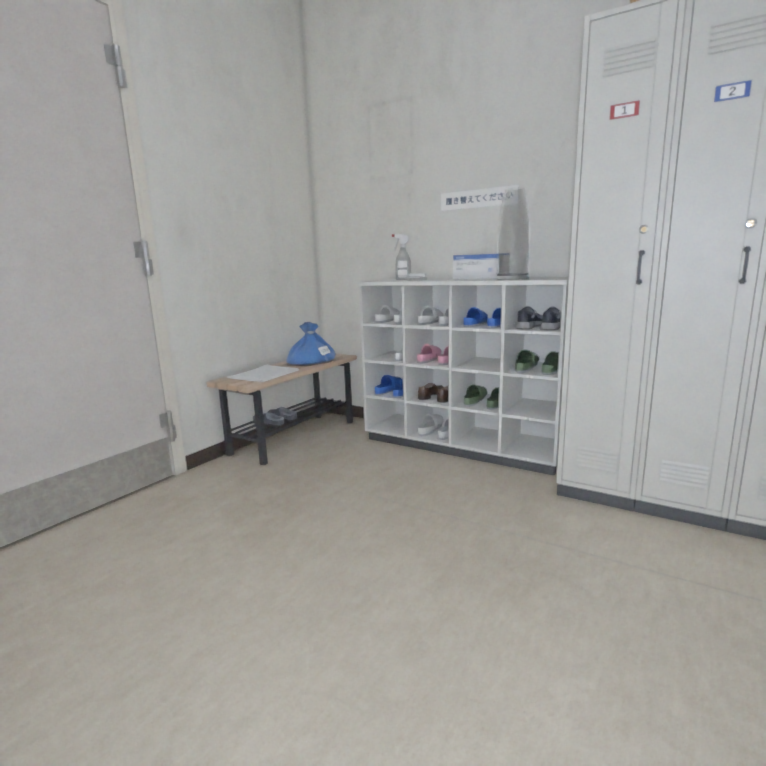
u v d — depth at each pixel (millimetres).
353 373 3211
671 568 1594
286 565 1679
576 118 2200
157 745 1059
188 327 2423
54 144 1844
